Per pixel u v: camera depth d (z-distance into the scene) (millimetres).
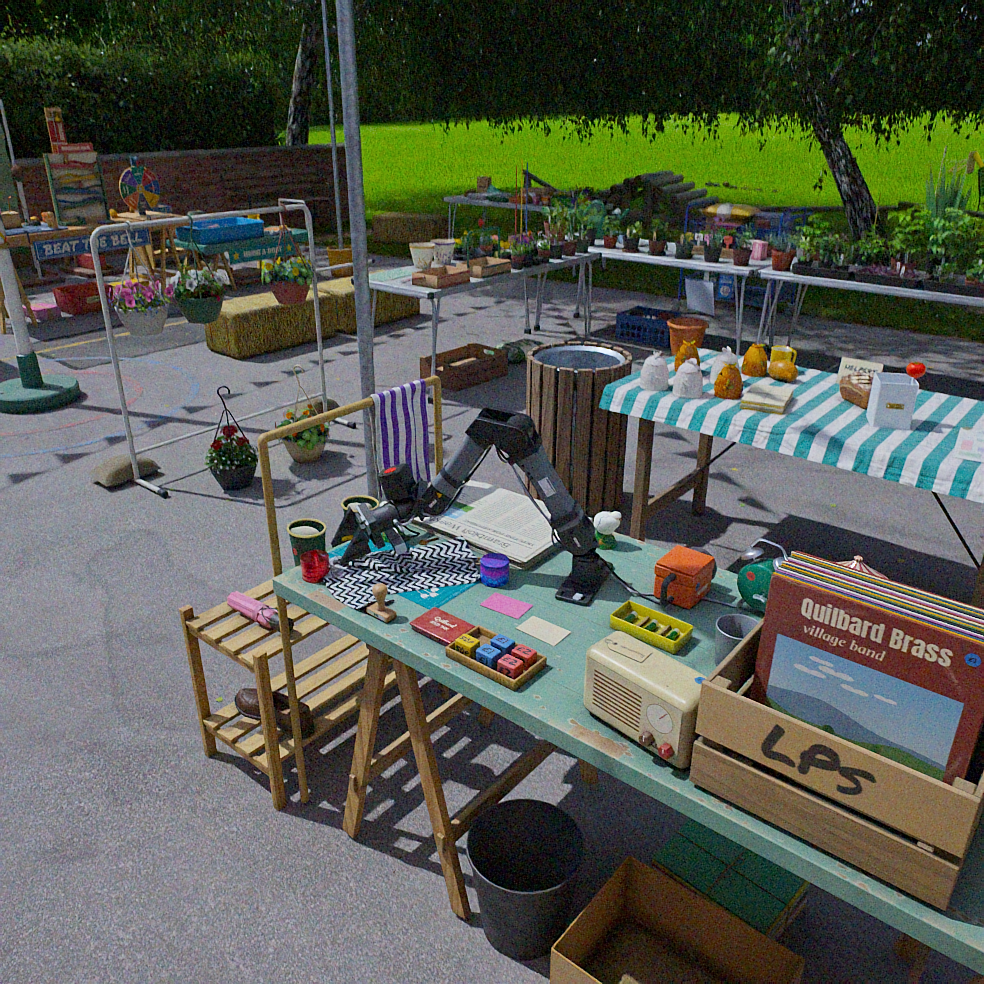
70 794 2332
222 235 8095
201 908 2006
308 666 2626
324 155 12194
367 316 2750
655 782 1345
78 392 5365
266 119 12017
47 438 4750
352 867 2112
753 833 1251
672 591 1791
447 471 1832
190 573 3411
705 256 5854
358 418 5050
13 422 4982
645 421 3229
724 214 7197
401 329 6972
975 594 2659
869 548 3605
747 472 4331
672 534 3718
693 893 1810
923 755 1204
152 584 3334
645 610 1744
